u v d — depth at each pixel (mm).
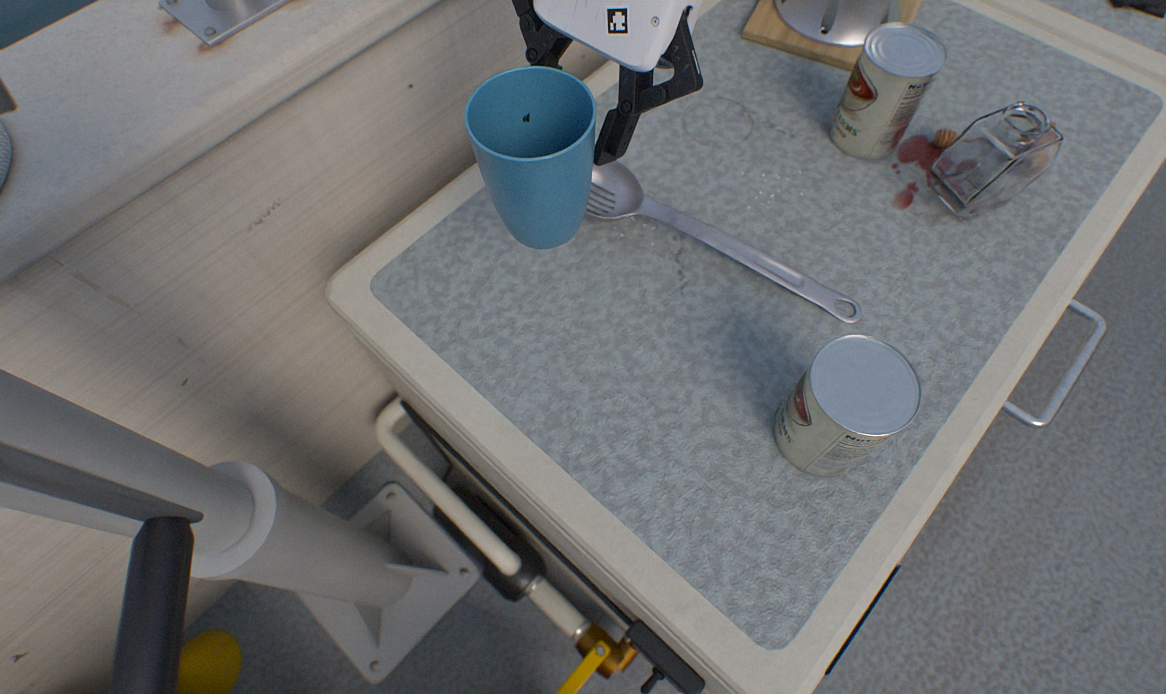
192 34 566
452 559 1092
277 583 705
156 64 548
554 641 1039
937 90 738
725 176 682
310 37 561
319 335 856
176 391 723
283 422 913
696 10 385
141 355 657
